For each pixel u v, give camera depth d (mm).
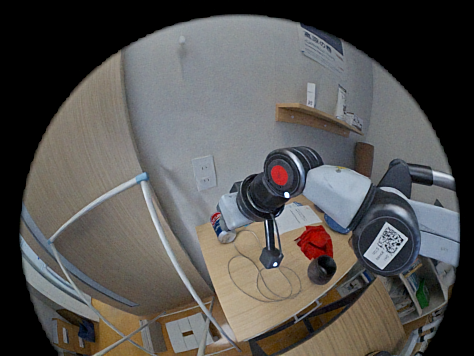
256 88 241
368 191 59
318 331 238
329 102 309
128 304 705
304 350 198
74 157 111
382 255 53
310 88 210
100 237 307
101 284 435
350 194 66
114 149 185
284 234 479
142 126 213
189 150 331
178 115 239
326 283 315
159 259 524
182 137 293
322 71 176
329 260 335
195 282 804
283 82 232
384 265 52
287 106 266
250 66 172
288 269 385
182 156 335
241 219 185
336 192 73
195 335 704
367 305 233
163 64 94
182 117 249
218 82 200
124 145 195
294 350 202
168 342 782
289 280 360
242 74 193
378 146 475
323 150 518
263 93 259
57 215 140
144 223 378
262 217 165
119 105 113
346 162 656
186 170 373
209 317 499
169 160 325
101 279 417
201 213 520
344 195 69
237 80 208
